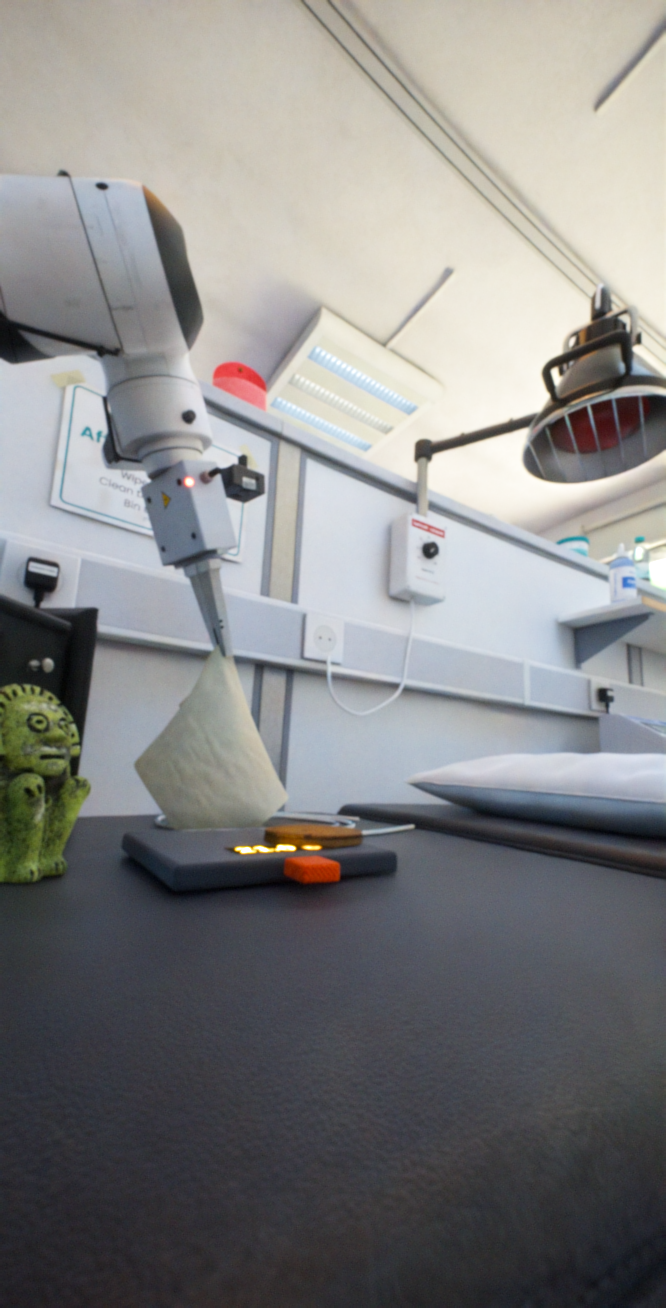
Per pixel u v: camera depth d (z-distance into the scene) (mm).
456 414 2519
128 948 200
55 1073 124
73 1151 101
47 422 799
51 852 325
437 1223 92
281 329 2102
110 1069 125
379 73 1395
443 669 1133
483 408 2476
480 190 1615
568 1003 171
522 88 1431
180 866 277
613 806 584
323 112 1481
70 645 558
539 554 1469
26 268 378
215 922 232
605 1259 100
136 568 791
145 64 1428
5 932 222
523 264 1832
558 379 2304
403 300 1961
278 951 198
